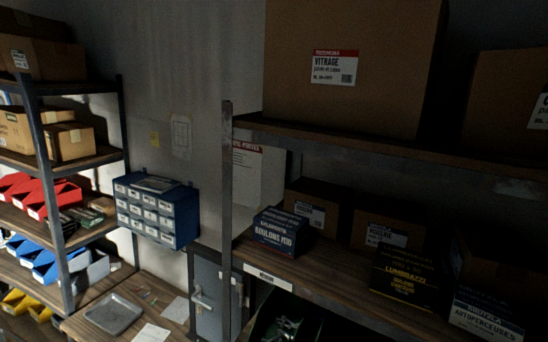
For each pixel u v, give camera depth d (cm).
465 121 58.5
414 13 56.5
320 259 84.8
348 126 68.4
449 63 86.8
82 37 172.1
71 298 159.2
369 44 62.2
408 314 67.5
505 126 55.7
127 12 148.9
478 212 91.8
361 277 78.7
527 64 52.7
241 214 141.5
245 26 117.4
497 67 54.4
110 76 167.3
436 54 65.4
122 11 150.5
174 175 159.3
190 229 151.7
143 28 145.8
